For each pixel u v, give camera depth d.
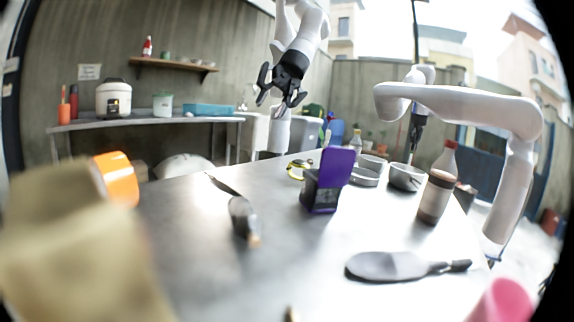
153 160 1.504
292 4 0.578
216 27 1.581
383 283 0.161
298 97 0.426
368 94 3.315
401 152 3.027
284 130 0.769
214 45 1.644
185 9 1.265
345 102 3.687
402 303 0.125
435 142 2.527
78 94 0.834
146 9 1.002
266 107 2.484
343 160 0.290
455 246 0.196
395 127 3.049
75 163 0.076
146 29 1.089
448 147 0.258
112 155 0.212
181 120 1.151
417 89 0.344
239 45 1.869
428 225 0.276
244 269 0.185
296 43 0.394
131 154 1.325
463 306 0.082
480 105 0.203
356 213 0.332
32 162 0.573
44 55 0.459
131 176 0.220
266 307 0.138
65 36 0.556
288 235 0.257
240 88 2.067
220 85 1.854
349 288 0.160
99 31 0.783
